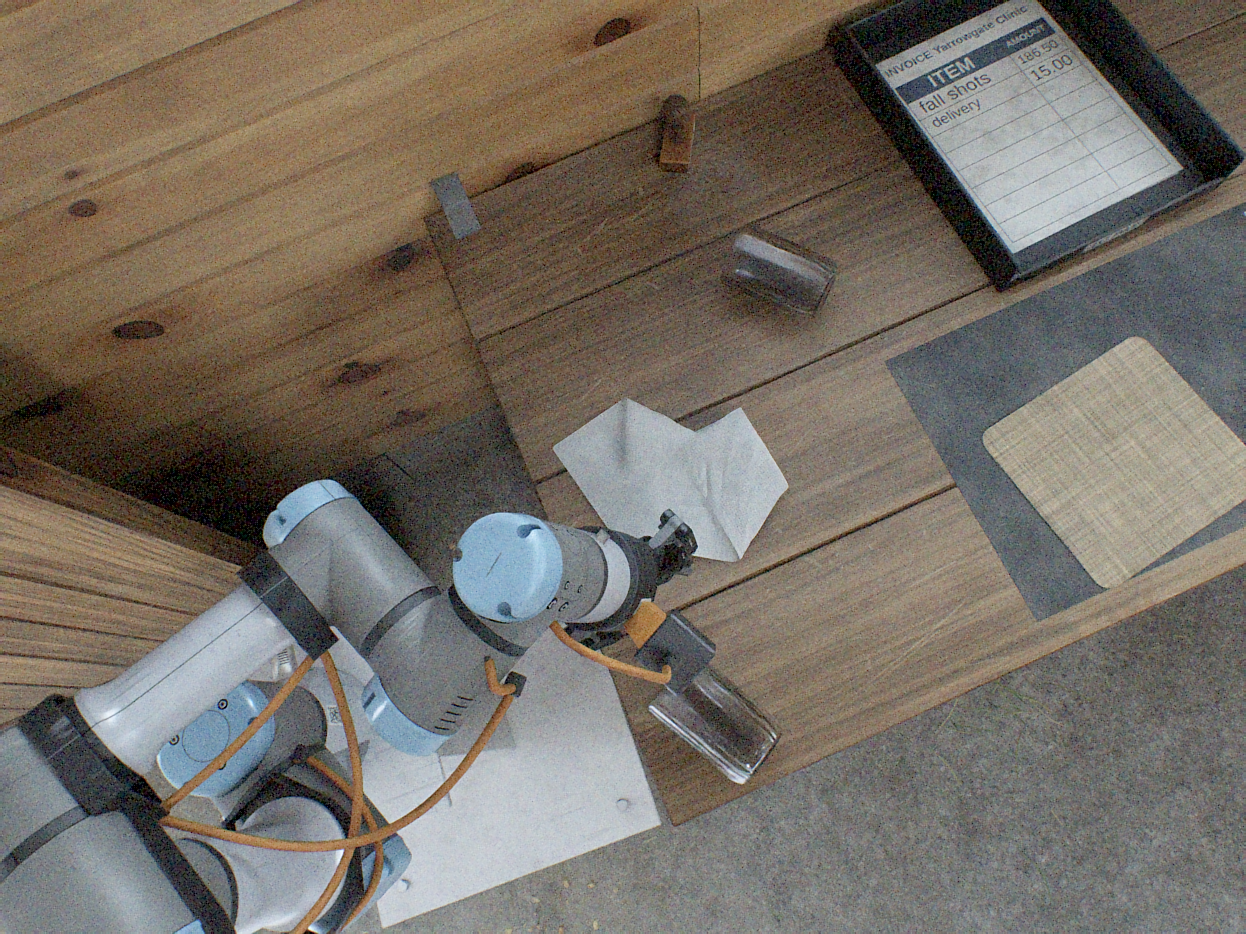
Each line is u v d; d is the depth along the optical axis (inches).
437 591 21.84
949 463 32.51
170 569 40.73
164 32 25.98
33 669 47.10
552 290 36.41
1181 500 31.23
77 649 46.85
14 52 24.69
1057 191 35.28
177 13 25.62
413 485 65.72
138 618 46.00
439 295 44.41
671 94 37.82
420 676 20.23
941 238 35.44
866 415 33.41
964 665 30.27
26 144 27.42
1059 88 36.77
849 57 37.13
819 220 36.23
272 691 28.55
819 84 38.33
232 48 27.37
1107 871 53.47
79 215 30.73
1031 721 56.52
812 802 56.28
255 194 33.36
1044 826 54.57
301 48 28.38
